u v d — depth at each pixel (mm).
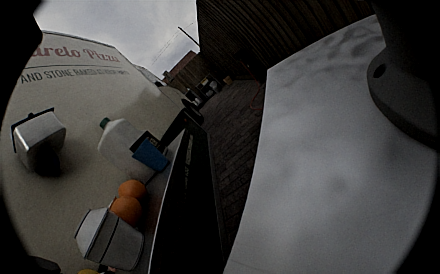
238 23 1244
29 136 117
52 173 210
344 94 70
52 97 304
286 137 95
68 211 200
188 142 1342
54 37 338
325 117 75
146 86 1467
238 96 2610
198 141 1594
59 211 172
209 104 4466
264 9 753
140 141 421
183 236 502
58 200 188
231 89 3602
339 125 62
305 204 53
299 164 71
